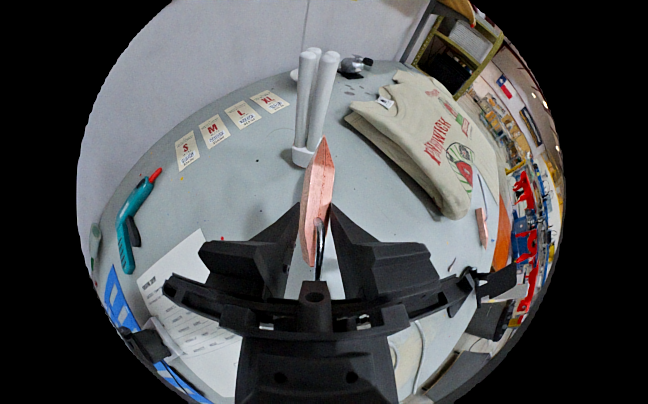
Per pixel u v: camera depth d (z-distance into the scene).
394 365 0.132
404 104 0.302
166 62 0.107
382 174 0.253
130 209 0.129
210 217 0.181
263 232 0.079
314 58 0.078
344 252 0.085
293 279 0.175
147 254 0.132
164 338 0.073
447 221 0.246
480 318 0.660
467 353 0.506
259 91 0.288
